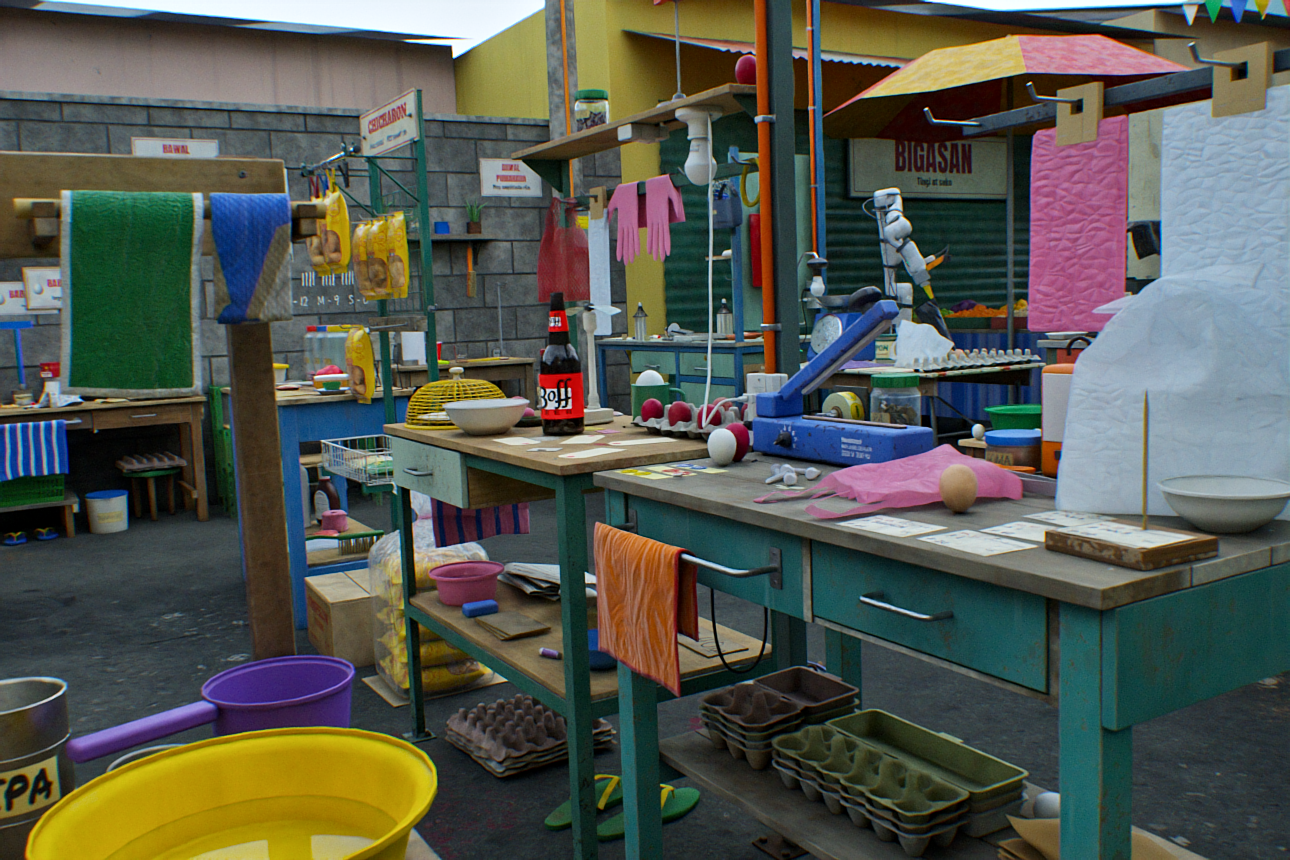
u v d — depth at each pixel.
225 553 4.810
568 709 1.897
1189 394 1.176
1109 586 0.950
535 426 2.395
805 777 1.543
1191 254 1.278
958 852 1.395
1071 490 1.266
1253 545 1.074
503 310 6.866
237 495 4.245
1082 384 1.261
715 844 2.064
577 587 1.862
